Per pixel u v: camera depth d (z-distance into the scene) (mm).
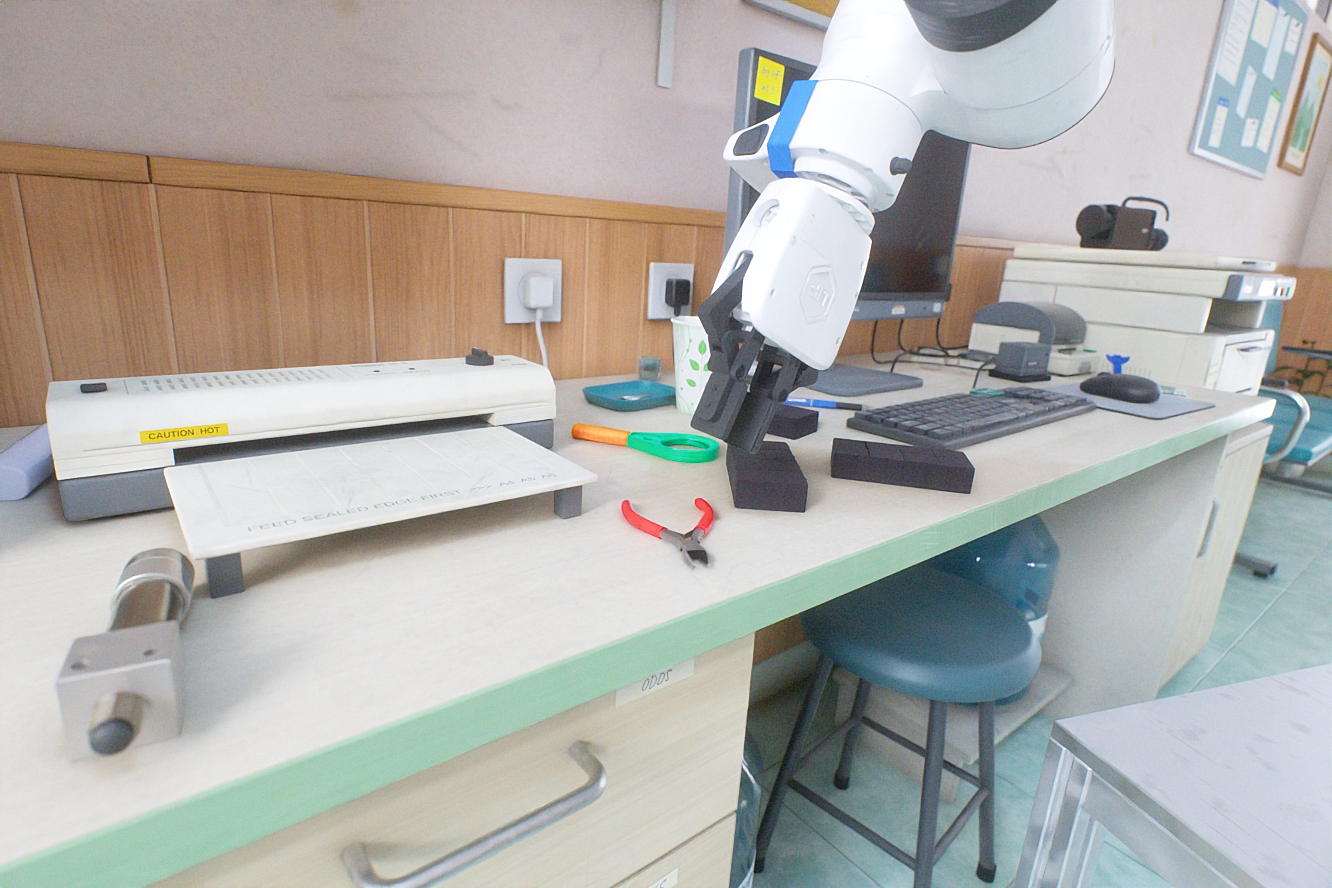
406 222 830
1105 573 1407
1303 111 2959
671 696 435
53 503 490
